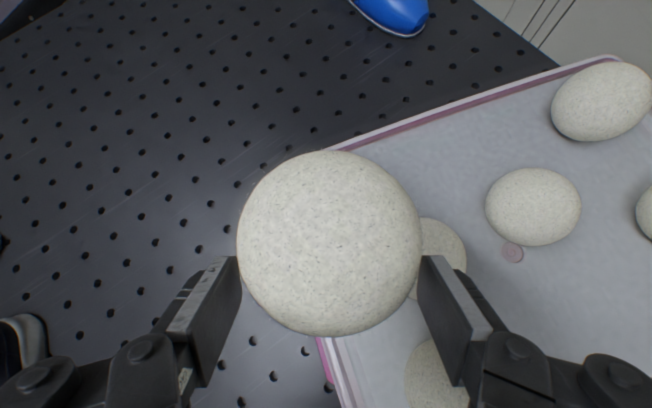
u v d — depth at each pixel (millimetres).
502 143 304
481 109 313
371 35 502
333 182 83
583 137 266
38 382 56
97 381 63
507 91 306
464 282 94
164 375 59
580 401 59
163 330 76
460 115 313
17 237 451
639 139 285
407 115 451
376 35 501
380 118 467
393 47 490
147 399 55
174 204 443
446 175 301
